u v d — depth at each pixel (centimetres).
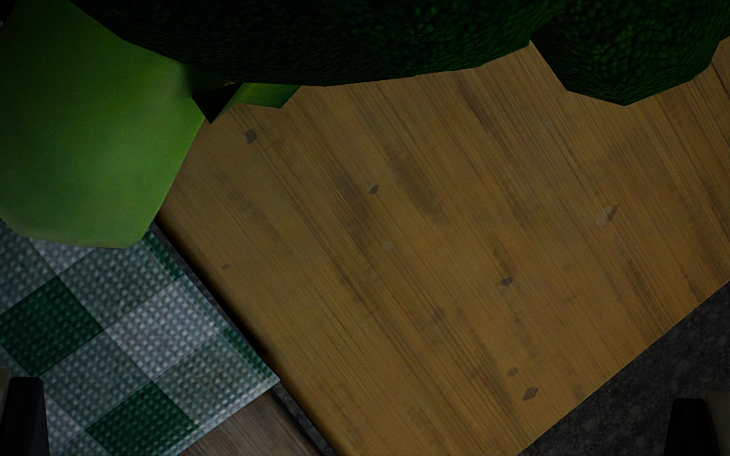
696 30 23.3
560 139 35.5
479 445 37.6
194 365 34.1
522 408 37.7
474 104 34.5
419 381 36.4
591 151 35.9
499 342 36.8
